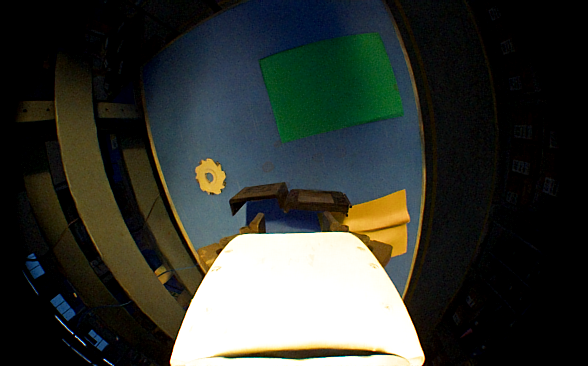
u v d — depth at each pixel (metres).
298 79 0.284
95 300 0.158
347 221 0.348
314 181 0.339
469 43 0.648
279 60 0.277
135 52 0.628
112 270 0.195
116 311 0.194
